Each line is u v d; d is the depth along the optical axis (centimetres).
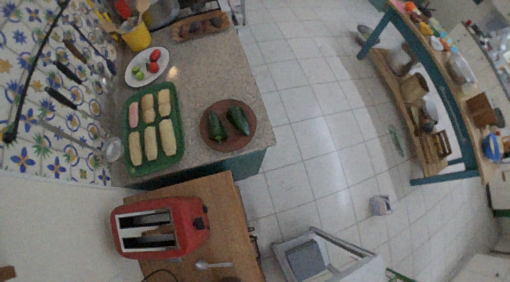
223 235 56.9
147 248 37.8
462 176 81.9
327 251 137.6
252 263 54.9
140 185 66.0
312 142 157.2
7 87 15.1
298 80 170.4
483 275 78.2
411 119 143.5
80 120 41.9
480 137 66.5
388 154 155.6
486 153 59.7
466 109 70.8
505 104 91.5
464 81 67.0
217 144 60.3
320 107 164.4
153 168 58.8
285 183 149.9
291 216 144.4
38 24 20.0
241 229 57.4
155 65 64.3
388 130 161.1
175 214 39.9
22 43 16.7
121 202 57.6
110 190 52.8
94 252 35.2
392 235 138.4
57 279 19.8
